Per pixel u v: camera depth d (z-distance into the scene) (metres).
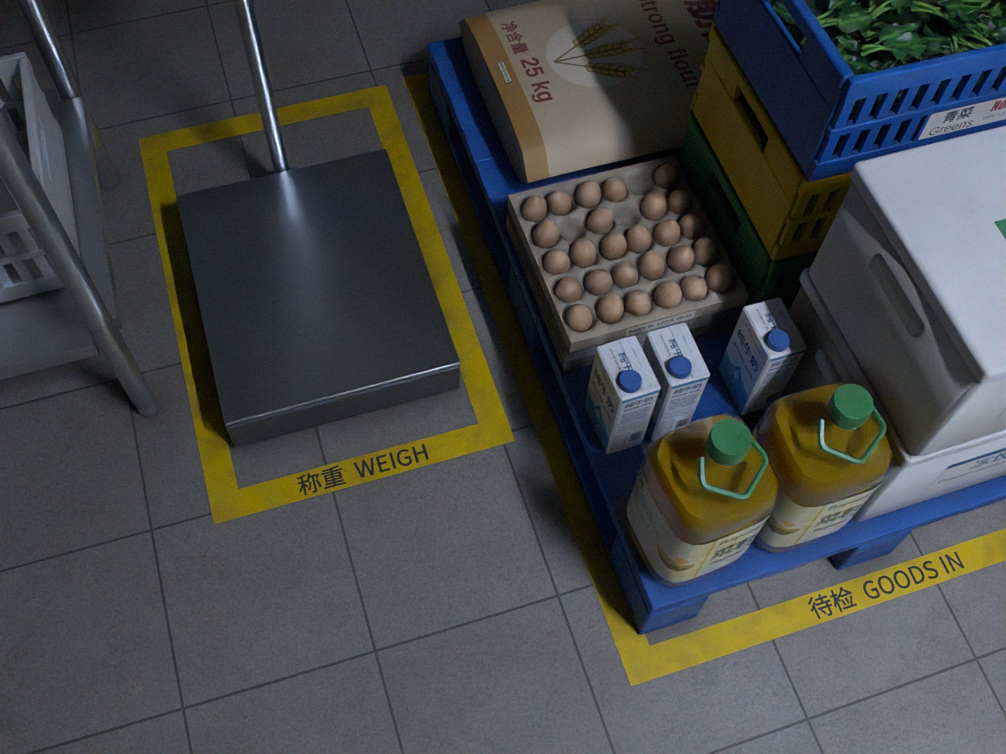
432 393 1.813
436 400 1.829
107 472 1.745
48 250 1.369
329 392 1.723
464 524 1.717
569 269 1.692
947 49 1.385
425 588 1.663
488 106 1.962
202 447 1.771
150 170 2.063
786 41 1.374
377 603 1.648
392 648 1.614
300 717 1.559
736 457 1.270
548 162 1.816
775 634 1.640
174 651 1.602
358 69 2.212
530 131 1.810
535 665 1.607
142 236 1.984
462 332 1.897
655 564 1.488
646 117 1.836
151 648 1.603
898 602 1.671
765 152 1.514
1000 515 1.749
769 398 1.643
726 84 1.580
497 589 1.665
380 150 1.980
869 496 1.449
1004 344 1.183
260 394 1.718
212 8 2.293
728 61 1.545
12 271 1.624
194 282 1.824
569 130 1.813
